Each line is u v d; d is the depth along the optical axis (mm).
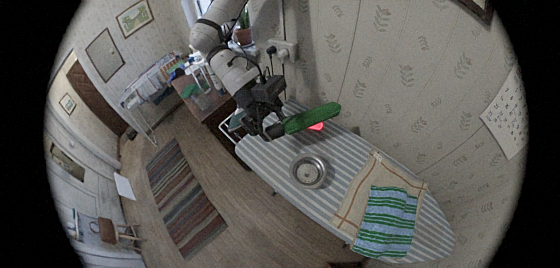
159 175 1295
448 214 335
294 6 370
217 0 215
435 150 338
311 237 960
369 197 365
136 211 976
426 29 168
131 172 1297
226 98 680
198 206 1116
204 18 221
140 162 1402
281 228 1021
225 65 283
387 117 443
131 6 501
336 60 441
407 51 250
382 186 390
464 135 210
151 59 1235
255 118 367
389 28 244
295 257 866
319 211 371
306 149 493
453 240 173
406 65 278
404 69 291
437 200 417
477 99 130
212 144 1535
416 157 429
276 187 422
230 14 252
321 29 386
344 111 586
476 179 185
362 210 356
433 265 199
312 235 970
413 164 460
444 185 352
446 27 118
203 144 1541
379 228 271
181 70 891
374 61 347
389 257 247
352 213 356
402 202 297
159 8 870
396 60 293
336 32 362
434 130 310
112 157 1236
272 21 476
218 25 240
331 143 501
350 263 776
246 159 483
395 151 505
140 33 874
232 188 1238
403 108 370
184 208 1093
